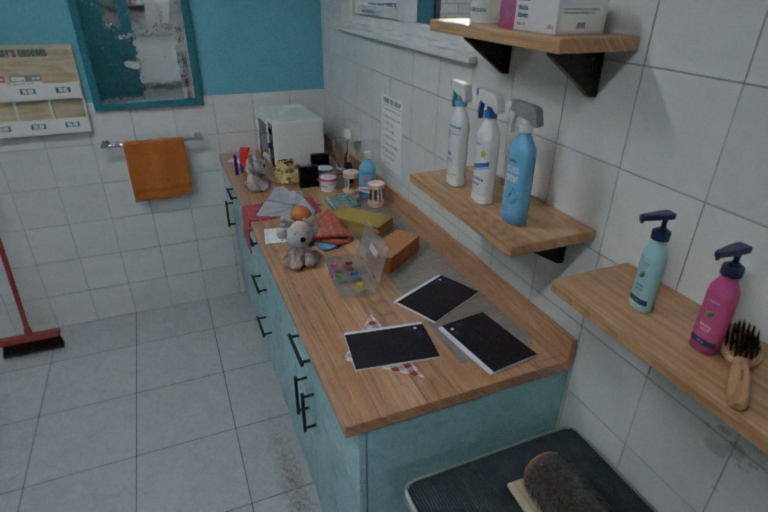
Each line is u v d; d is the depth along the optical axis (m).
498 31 1.058
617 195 1.090
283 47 2.706
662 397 1.074
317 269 1.695
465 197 1.324
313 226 1.683
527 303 1.426
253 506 1.936
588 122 1.129
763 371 0.789
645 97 0.985
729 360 0.796
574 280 1.022
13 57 2.279
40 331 2.689
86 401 2.400
